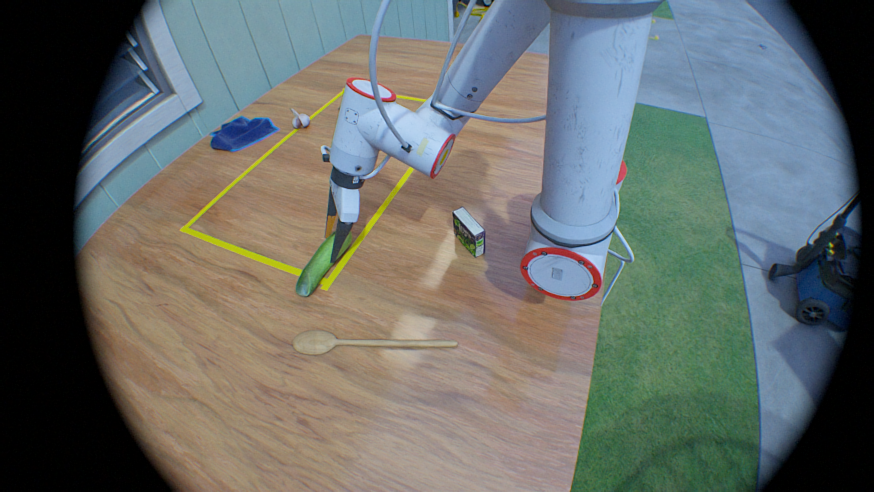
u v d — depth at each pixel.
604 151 0.349
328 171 0.923
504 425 0.505
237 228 0.786
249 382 0.546
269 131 1.069
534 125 1.061
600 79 0.294
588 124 0.328
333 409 0.521
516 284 0.674
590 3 0.245
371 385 0.547
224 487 0.434
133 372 0.542
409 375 0.558
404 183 0.884
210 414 0.506
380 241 0.753
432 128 0.515
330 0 1.525
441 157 0.528
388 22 2.017
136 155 0.925
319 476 0.456
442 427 0.504
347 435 0.495
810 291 1.357
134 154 0.918
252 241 0.758
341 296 0.661
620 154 0.366
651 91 2.926
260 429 0.496
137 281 0.682
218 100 1.155
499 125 1.063
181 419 0.496
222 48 1.106
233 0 1.080
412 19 2.262
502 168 0.919
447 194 0.853
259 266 0.711
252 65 1.248
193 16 0.963
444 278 0.686
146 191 0.893
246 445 0.478
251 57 1.232
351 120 0.514
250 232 0.777
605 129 0.330
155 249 0.745
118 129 0.855
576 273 0.469
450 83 0.526
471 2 0.382
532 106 1.141
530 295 0.657
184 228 0.789
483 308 0.640
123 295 0.655
